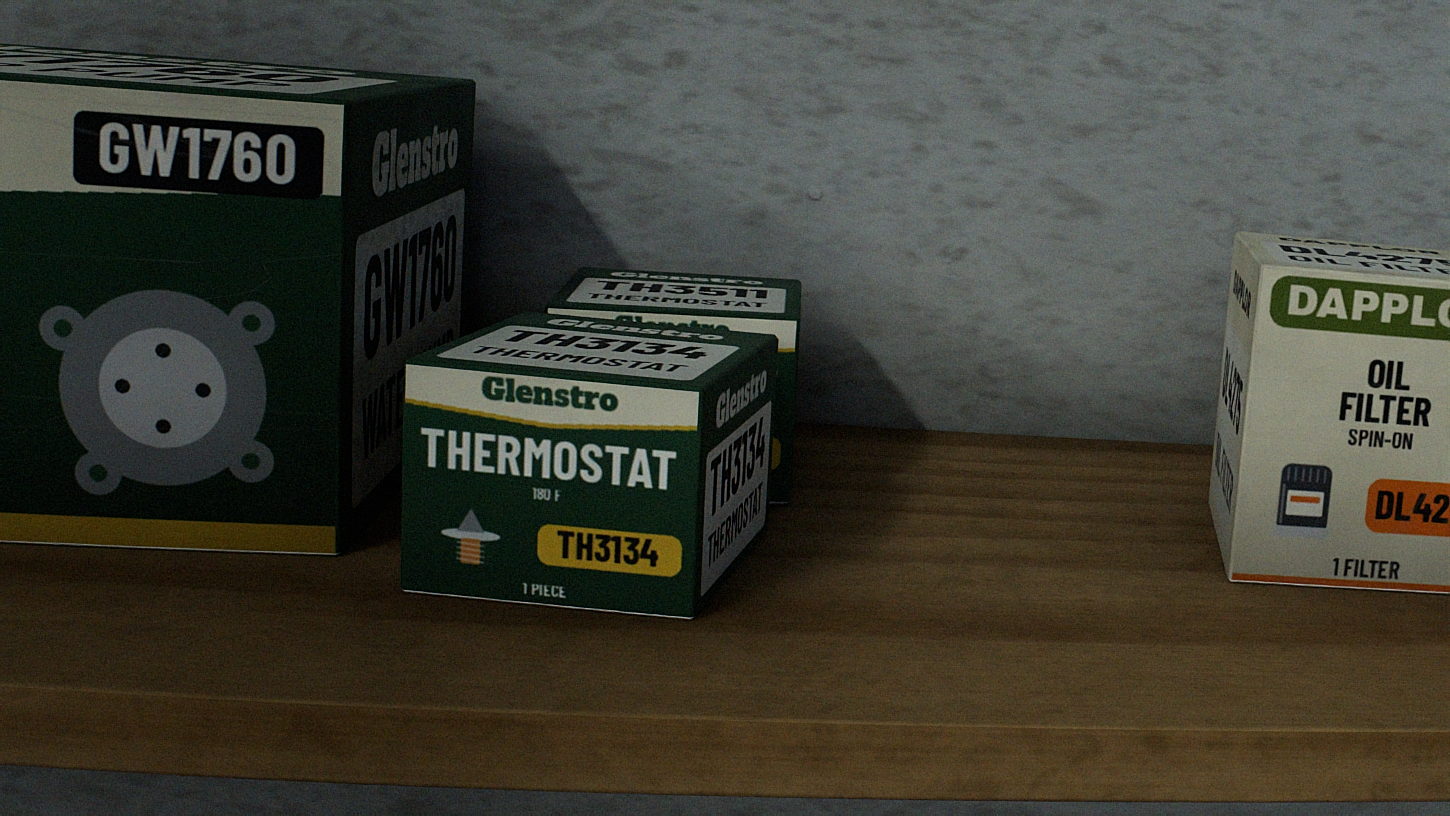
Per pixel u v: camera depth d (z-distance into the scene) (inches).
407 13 21.38
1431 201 25.03
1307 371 17.97
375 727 12.54
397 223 17.17
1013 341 23.93
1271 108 24.26
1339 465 18.17
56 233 14.42
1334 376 18.02
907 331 23.56
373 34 21.32
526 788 12.90
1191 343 24.53
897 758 13.55
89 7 20.42
